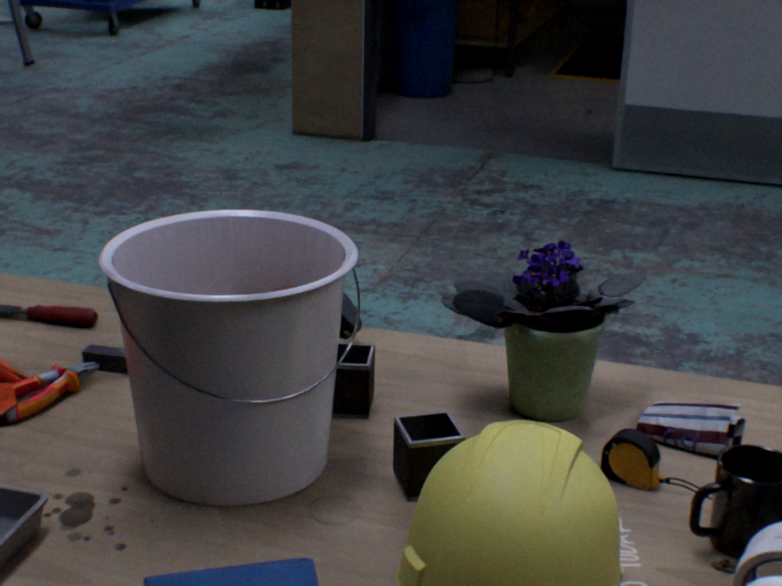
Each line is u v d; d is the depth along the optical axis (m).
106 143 6.005
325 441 1.397
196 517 1.323
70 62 7.739
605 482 1.154
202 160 5.765
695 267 4.583
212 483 1.329
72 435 1.485
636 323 4.084
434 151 5.992
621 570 1.215
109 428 1.503
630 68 5.564
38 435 1.483
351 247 1.357
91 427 1.504
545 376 1.508
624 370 1.684
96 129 6.245
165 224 1.430
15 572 1.224
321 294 1.284
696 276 4.497
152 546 1.271
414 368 1.677
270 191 5.342
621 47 8.525
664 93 5.559
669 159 5.659
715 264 4.617
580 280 4.436
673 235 4.914
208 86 7.196
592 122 6.583
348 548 1.275
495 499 1.090
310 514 1.333
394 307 4.169
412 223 4.985
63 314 1.774
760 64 5.389
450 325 4.037
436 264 4.557
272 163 5.743
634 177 5.652
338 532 1.302
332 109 6.130
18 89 7.027
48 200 5.164
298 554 1.263
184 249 1.453
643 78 5.563
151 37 8.565
